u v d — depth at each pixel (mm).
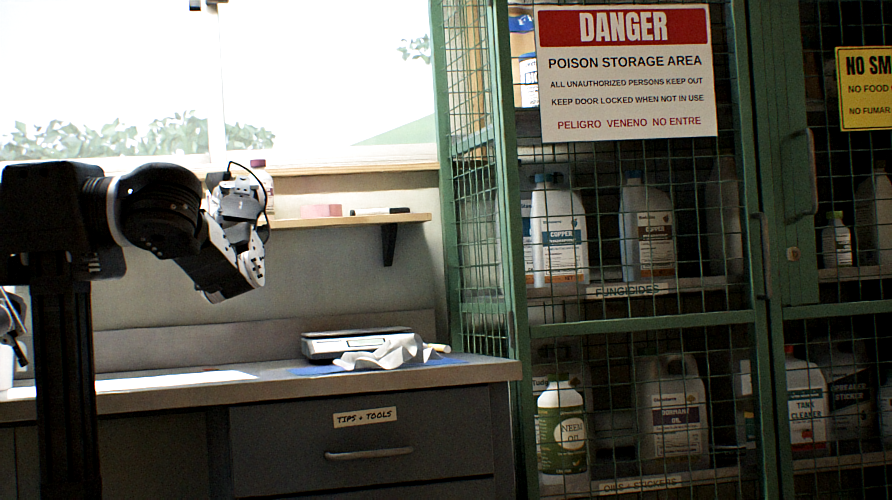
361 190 2956
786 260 2617
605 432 3065
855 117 2666
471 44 3043
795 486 3172
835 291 3219
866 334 3198
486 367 2331
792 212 2625
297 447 2255
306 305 2916
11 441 2759
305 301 2916
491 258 3020
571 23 2533
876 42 3073
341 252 2939
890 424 2799
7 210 1781
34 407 2150
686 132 2579
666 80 2573
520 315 2483
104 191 1778
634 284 2597
